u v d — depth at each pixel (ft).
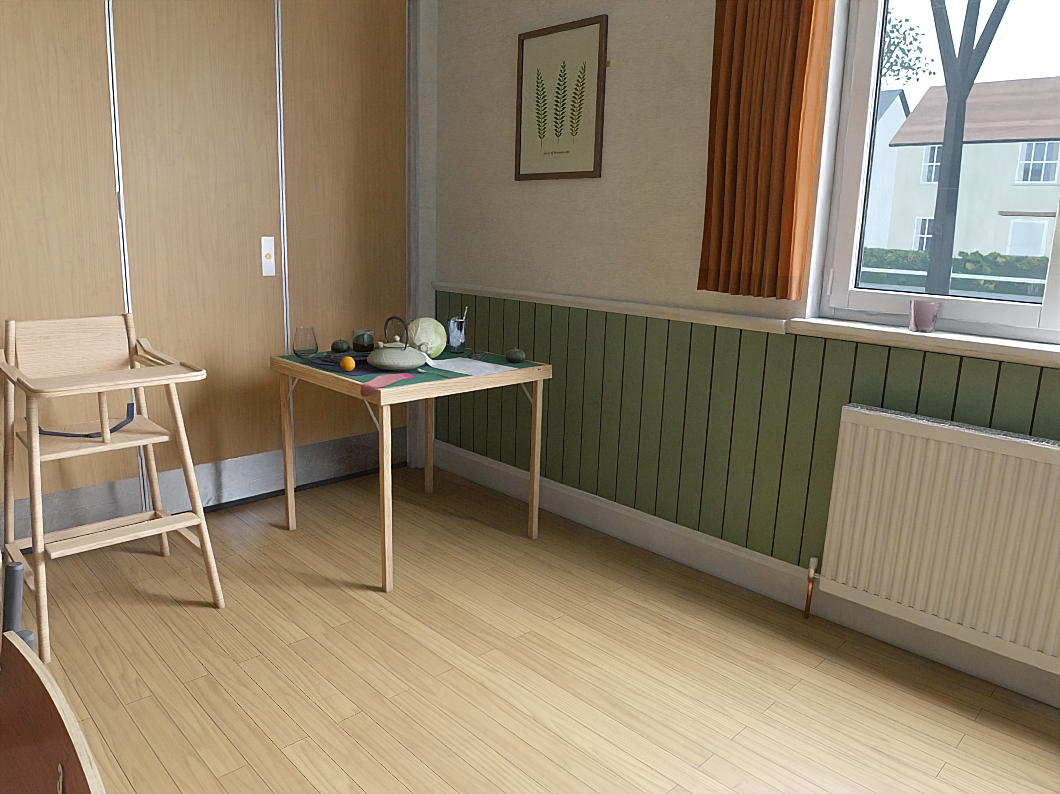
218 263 9.626
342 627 7.378
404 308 11.805
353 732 5.826
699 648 7.198
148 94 8.665
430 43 11.075
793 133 7.115
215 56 9.116
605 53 8.926
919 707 6.313
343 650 6.973
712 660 6.995
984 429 6.423
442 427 12.295
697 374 8.626
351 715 6.033
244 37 9.318
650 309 8.889
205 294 9.580
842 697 6.448
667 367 8.914
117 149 8.537
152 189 8.897
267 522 9.921
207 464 9.995
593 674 6.724
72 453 6.702
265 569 8.561
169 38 8.707
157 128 8.807
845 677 6.751
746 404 8.217
